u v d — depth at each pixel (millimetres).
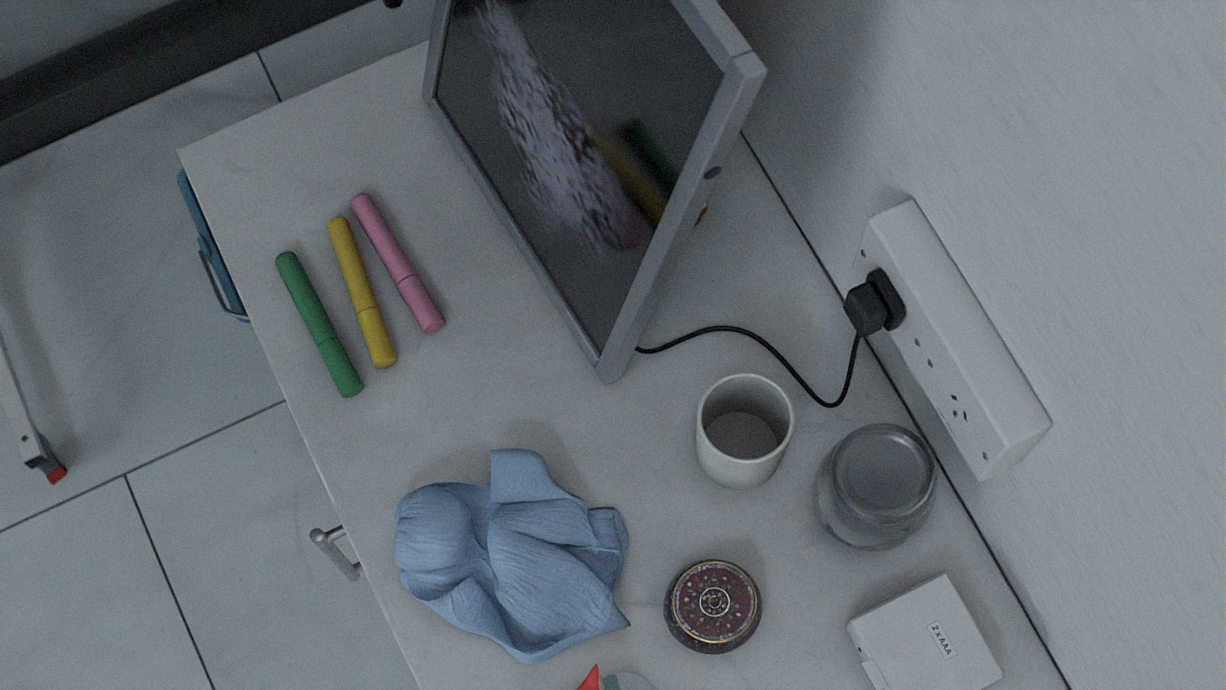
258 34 2177
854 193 1070
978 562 1132
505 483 1125
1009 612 1118
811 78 1044
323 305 1211
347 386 1169
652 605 1126
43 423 2024
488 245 1225
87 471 2000
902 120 926
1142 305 740
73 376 2046
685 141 923
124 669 1911
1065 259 800
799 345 1192
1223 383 696
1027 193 808
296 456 2002
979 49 782
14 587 1948
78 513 1981
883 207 1028
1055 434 921
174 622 1930
